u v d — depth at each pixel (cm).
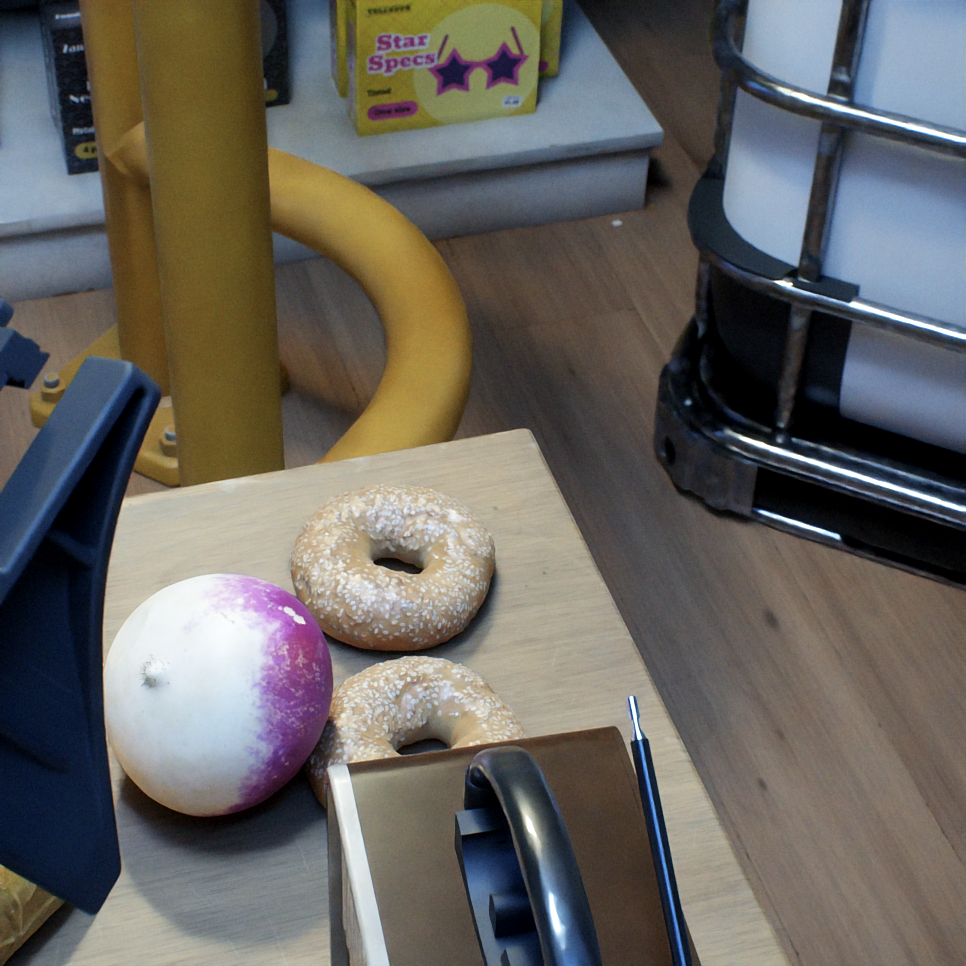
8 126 256.3
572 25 280.4
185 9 121.5
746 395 225.3
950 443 211.0
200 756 72.6
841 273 201.6
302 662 73.7
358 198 197.6
